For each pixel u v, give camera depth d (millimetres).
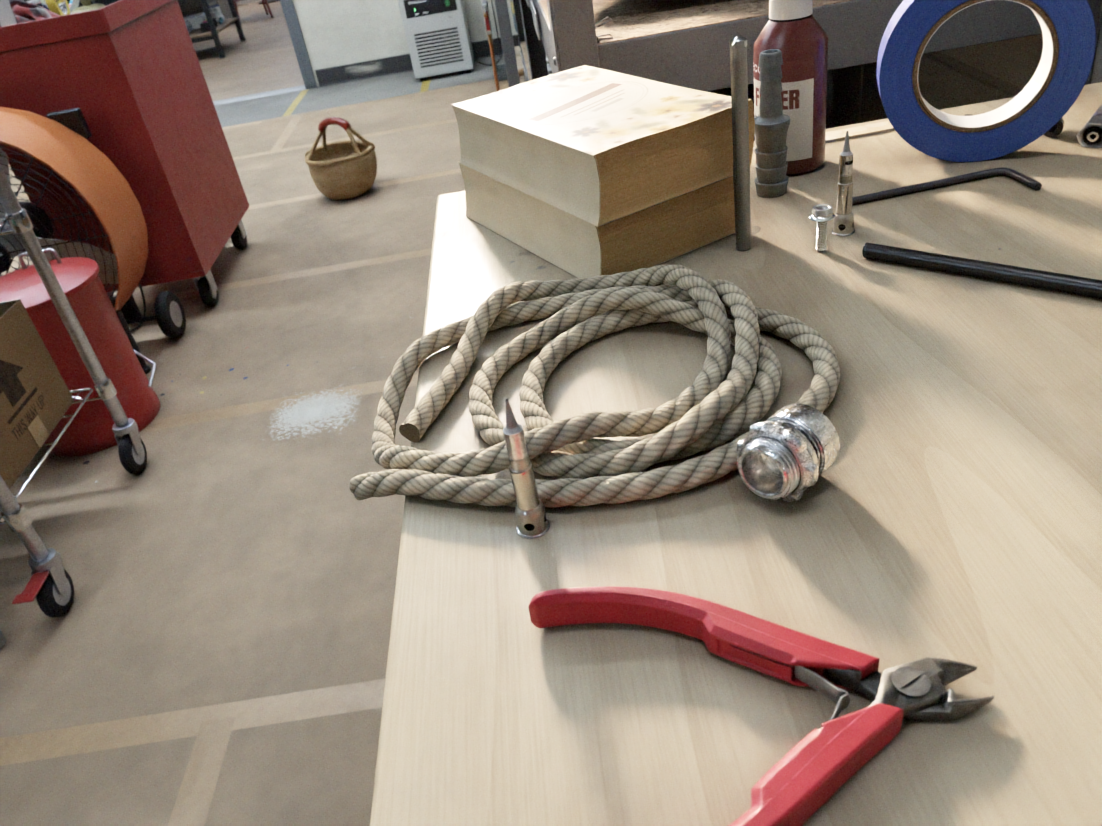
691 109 493
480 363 450
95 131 2484
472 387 411
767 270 488
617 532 327
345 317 2638
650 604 278
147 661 1560
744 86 461
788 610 283
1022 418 347
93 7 2750
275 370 2419
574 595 284
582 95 553
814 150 592
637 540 322
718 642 267
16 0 2486
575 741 255
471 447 388
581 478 349
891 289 449
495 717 266
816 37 555
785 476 309
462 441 393
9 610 1735
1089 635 258
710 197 513
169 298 2641
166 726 1430
